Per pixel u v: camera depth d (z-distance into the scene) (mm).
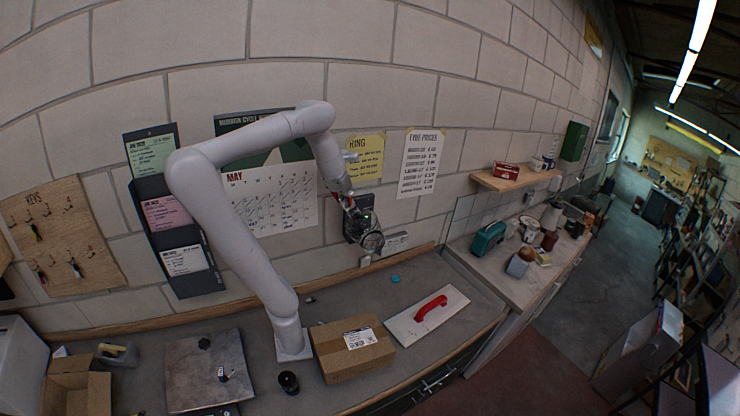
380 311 983
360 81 731
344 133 794
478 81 978
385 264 1206
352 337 752
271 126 459
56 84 242
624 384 952
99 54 298
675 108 3072
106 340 554
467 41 842
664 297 1728
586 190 3387
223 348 689
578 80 1524
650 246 3048
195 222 611
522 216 1641
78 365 336
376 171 928
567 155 1796
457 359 941
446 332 903
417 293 1084
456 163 1148
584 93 1692
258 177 706
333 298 1021
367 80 740
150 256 611
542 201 2079
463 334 893
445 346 845
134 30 330
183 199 341
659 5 793
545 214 1591
